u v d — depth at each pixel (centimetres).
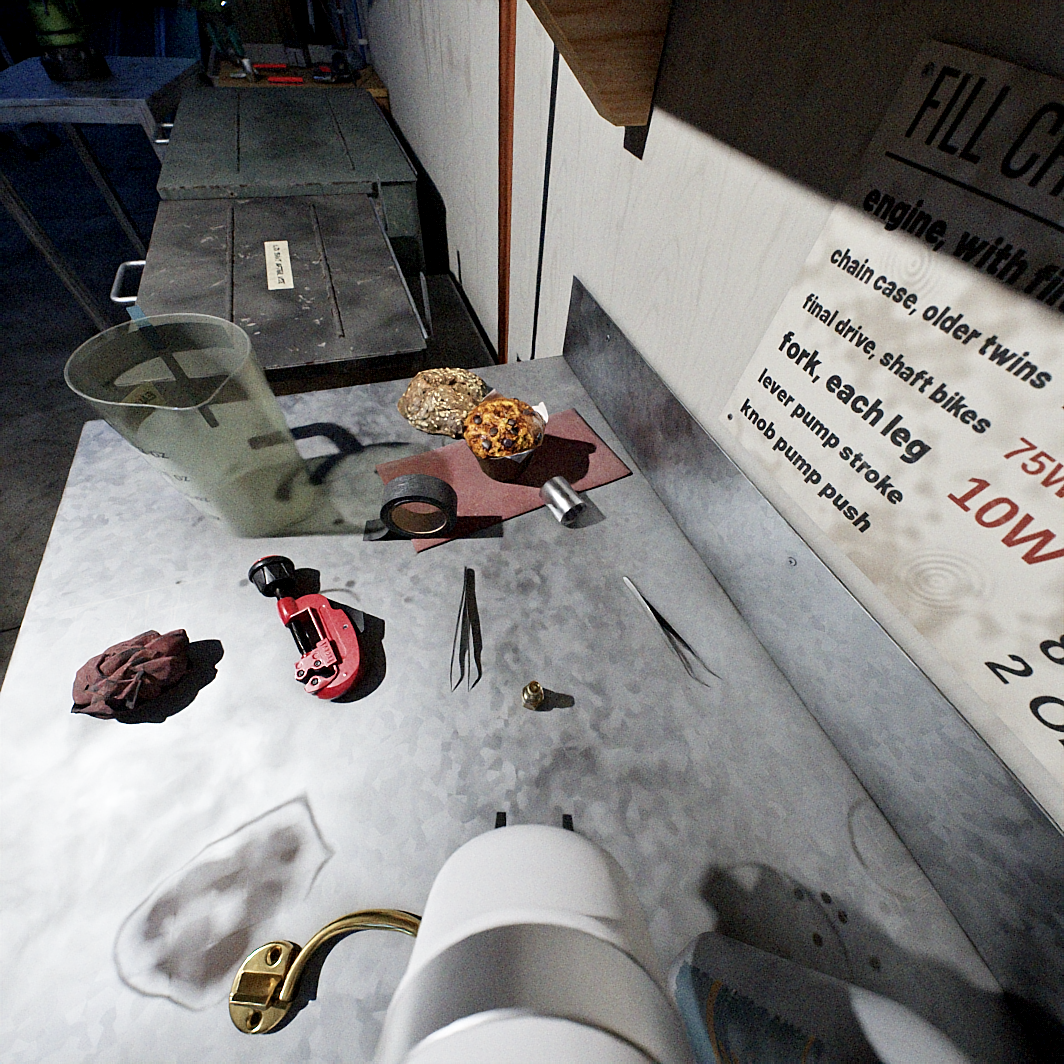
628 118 37.6
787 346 30.3
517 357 86.7
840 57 24.1
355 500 46.7
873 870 30.5
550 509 45.5
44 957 26.1
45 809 30.2
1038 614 21.6
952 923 29.1
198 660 36.2
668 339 42.3
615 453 53.2
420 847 29.7
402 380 59.3
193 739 32.9
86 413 179.7
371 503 46.6
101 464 47.8
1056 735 22.0
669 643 38.4
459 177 95.0
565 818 18.6
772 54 27.5
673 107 35.6
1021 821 24.3
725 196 32.9
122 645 33.0
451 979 9.9
